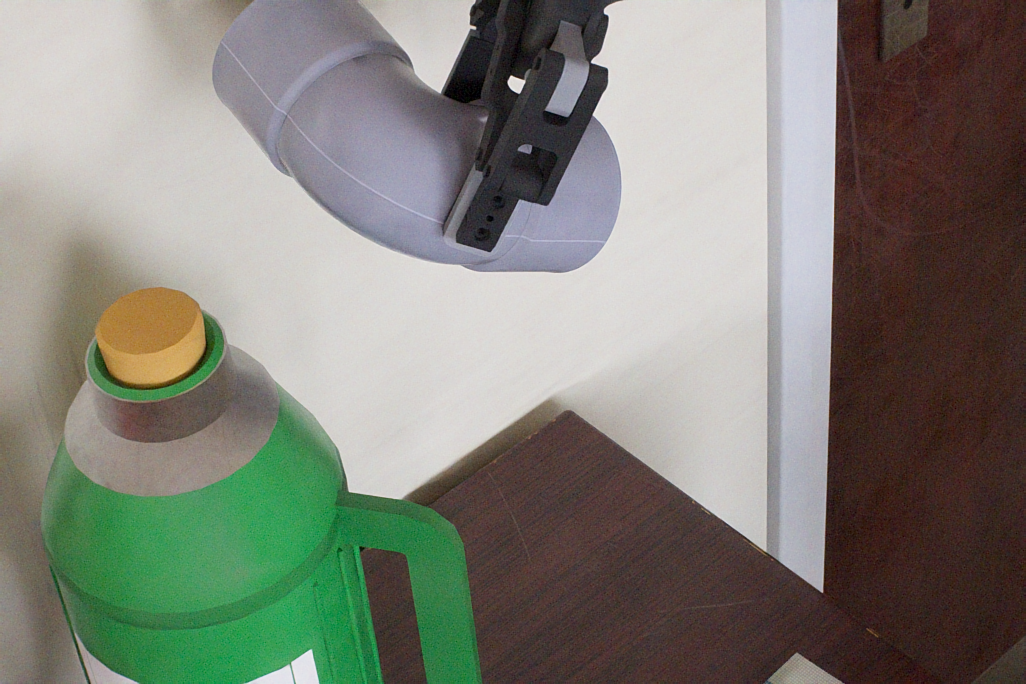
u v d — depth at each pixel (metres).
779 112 1.292
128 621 0.869
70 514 0.870
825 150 1.341
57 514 0.879
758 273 1.378
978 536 1.794
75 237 0.988
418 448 1.232
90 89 0.953
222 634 0.873
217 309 1.072
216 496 0.851
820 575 1.606
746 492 1.498
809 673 1.126
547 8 0.803
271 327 1.105
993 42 1.442
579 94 0.789
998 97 1.480
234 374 0.863
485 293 1.206
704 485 1.456
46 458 1.042
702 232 1.316
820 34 1.277
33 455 1.035
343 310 1.135
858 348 1.512
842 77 1.342
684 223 1.300
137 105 0.976
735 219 1.333
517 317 1.235
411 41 1.073
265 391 0.873
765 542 1.549
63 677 1.123
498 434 1.276
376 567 1.203
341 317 1.136
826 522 1.601
